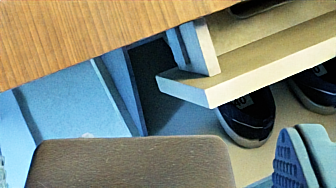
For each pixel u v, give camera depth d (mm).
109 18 566
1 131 1448
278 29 765
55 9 552
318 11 777
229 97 634
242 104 978
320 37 677
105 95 1523
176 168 111
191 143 118
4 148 1454
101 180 108
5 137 1452
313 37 686
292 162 178
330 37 664
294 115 999
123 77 937
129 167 112
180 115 987
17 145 1462
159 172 110
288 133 184
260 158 965
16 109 1453
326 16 762
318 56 658
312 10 775
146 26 576
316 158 171
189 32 671
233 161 960
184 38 690
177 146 118
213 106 630
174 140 119
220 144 119
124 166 112
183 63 703
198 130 978
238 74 640
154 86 1005
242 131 940
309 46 656
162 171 111
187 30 674
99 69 1011
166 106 992
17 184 1471
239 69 657
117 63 940
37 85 1475
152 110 987
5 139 1453
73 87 1499
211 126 982
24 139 1465
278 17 763
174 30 693
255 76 640
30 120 1478
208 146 118
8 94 1445
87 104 1513
